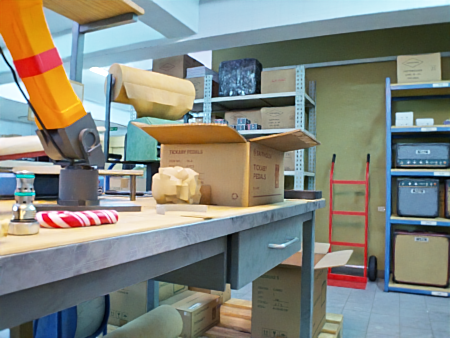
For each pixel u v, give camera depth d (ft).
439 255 10.111
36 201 2.723
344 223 12.670
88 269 1.105
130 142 4.980
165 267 1.693
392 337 7.307
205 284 2.319
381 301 9.671
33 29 1.630
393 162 12.084
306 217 4.270
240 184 2.707
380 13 9.416
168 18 10.505
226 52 14.826
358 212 11.690
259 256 2.613
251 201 2.729
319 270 6.191
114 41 13.061
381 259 12.116
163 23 10.854
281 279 5.835
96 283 1.300
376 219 12.238
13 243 0.958
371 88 12.460
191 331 5.960
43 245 0.973
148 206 2.522
